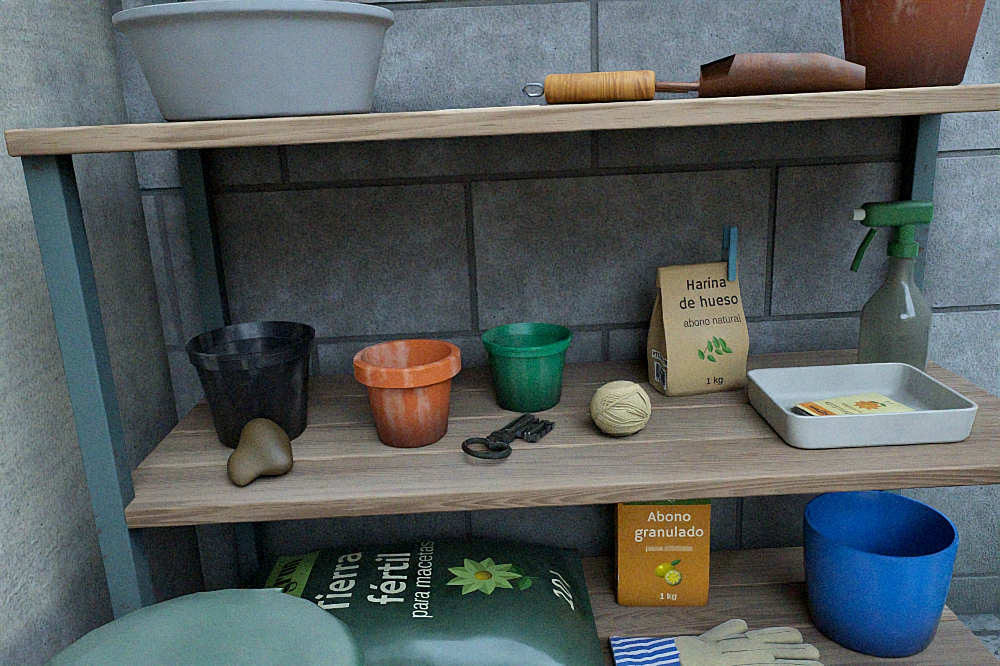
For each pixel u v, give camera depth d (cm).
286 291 112.7
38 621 79.9
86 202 93.6
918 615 97.2
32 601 79.1
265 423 84.4
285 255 111.3
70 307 72.5
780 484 79.2
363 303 113.5
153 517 78.6
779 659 97.0
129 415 102.0
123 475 78.4
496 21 103.7
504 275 112.9
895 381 97.9
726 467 81.3
